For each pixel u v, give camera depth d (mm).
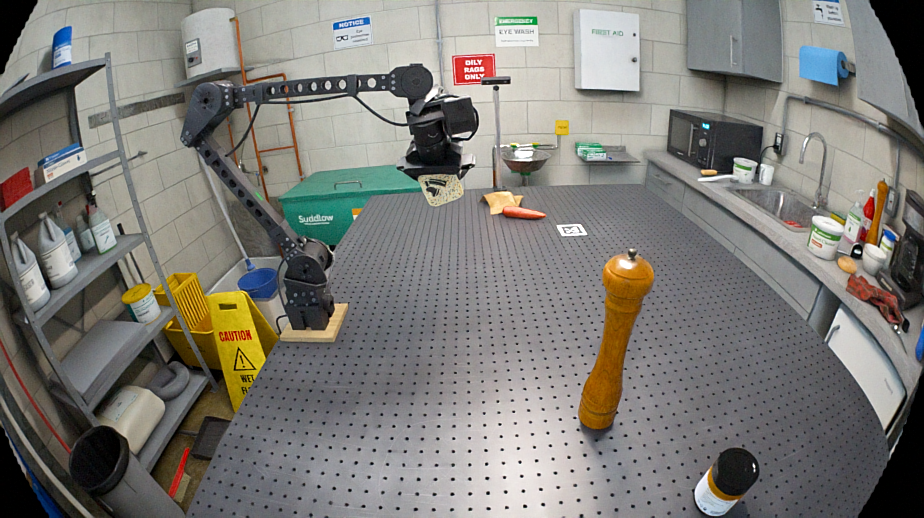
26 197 646
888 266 672
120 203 1484
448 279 990
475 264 1054
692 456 446
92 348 1101
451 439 544
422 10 1882
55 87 861
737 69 1402
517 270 1007
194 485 1182
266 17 1894
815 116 1161
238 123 2217
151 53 1558
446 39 1956
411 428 567
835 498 250
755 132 1549
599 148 2076
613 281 420
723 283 850
